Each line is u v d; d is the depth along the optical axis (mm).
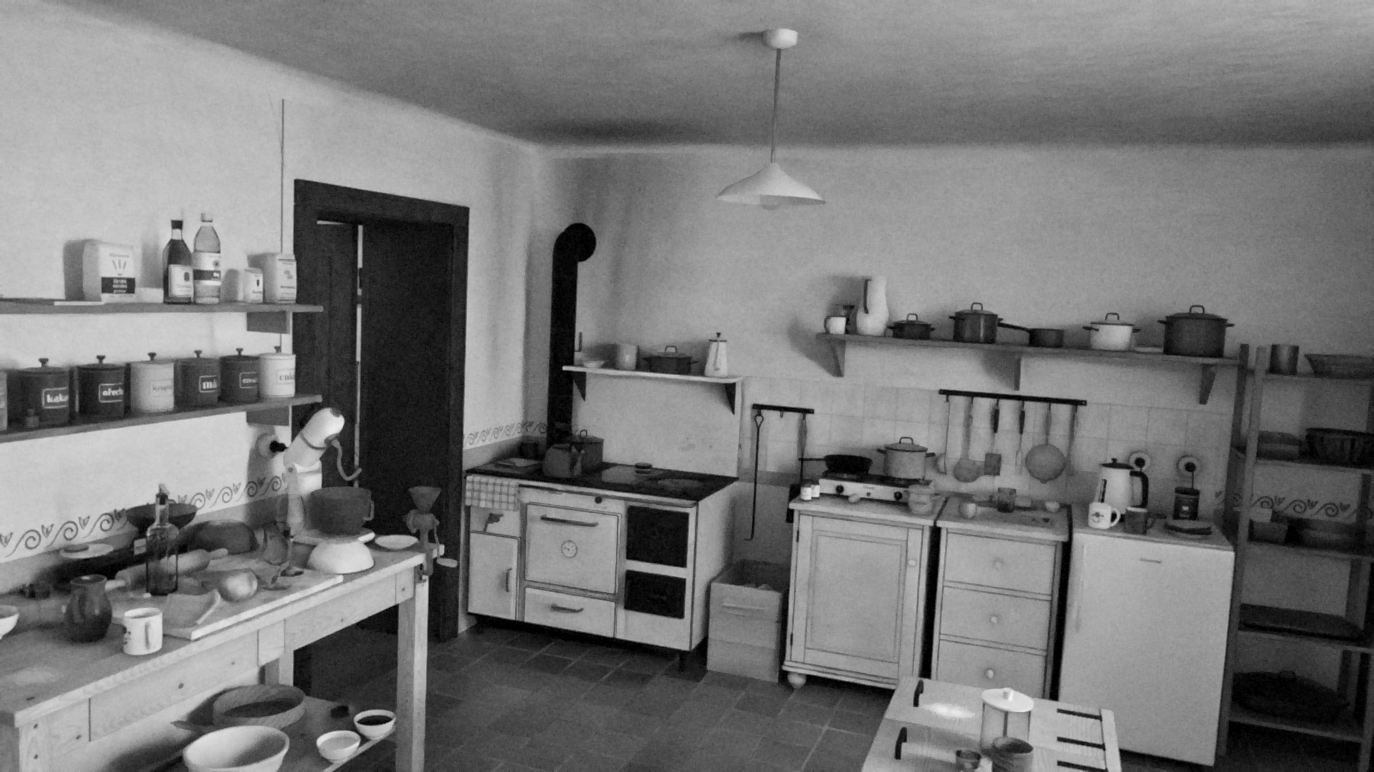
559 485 4594
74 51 2754
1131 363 4278
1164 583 3721
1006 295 4431
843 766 3663
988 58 2843
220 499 3370
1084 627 3829
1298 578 4122
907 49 2785
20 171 2638
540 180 5169
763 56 2949
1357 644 3751
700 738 3835
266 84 3416
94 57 2812
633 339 5057
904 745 2222
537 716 3961
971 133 4126
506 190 4941
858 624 4226
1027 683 4006
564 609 4556
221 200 3275
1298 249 4037
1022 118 3738
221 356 3239
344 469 4760
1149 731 3777
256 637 2665
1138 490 4298
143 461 3069
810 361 4754
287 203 3554
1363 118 3436
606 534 4495
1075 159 4292
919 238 4541
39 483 2756
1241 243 4104
